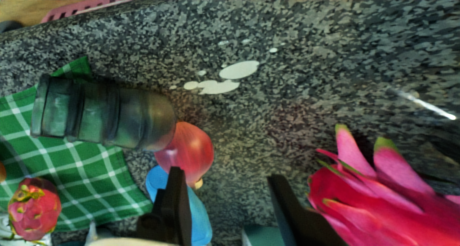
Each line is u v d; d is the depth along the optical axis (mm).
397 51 315
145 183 460
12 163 450
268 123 378
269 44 317
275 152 405
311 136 384
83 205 500
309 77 337
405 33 305
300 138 388
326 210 371
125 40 324
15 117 396
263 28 307
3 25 643
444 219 338
